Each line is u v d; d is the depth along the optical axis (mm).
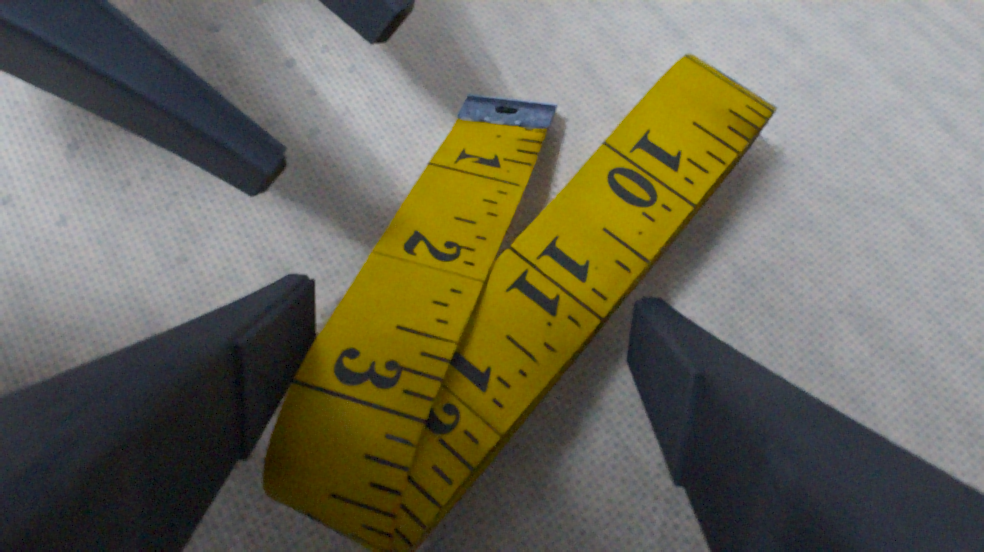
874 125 140
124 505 53
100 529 50
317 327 115
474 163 121
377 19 99
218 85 136
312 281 105
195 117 78
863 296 123
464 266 102
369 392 86
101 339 112
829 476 52
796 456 56
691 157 109
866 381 116
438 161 121
